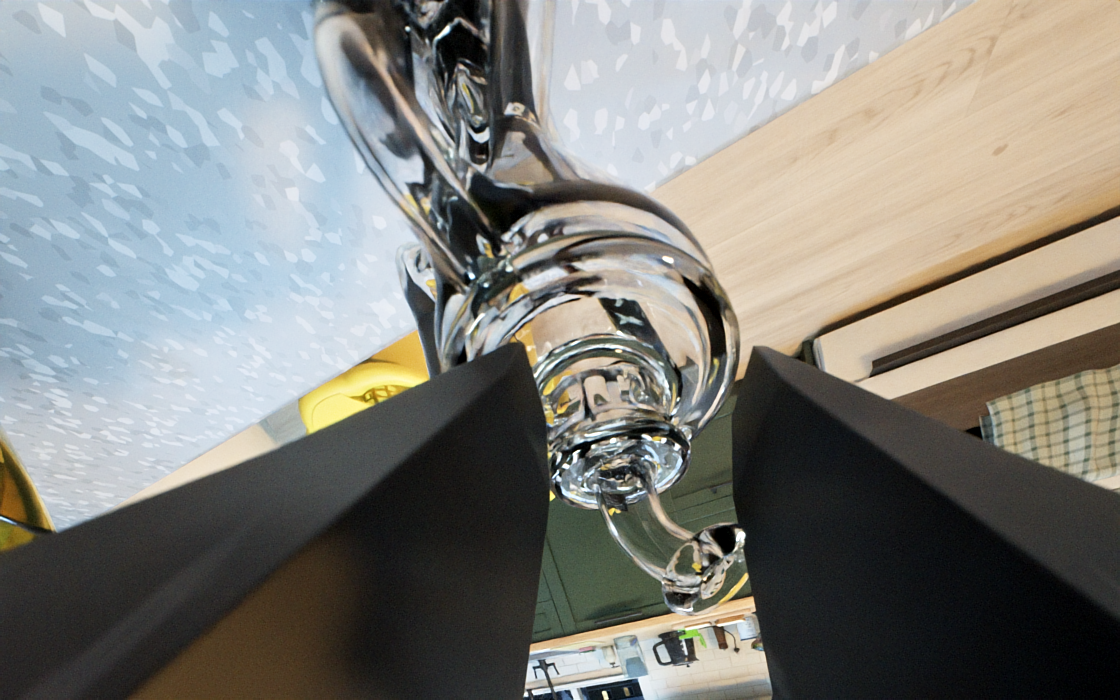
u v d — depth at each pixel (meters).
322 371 0.129
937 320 0.885
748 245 0.738
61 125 0.070
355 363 0.129
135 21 0.062
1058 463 0.845
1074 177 0.719
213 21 0.063
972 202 0.732
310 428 0.605
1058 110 0.615
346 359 0.126
